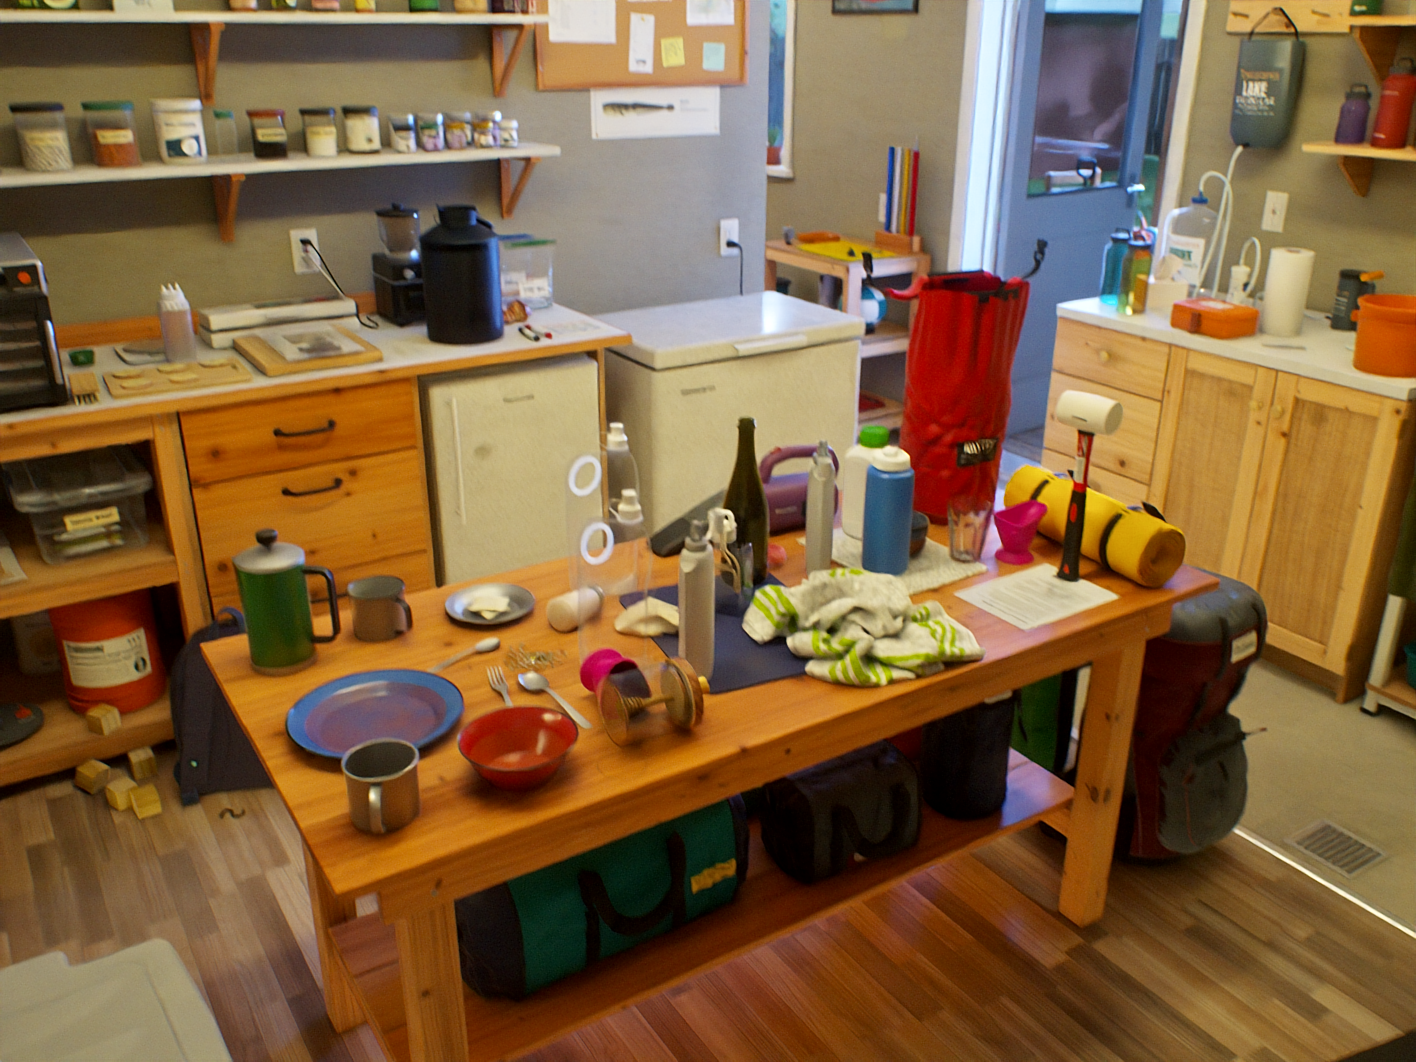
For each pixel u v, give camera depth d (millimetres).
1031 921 2475
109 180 3046
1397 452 2989
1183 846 2527
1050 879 2597
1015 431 5400
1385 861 2656
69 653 2913
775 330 3578
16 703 2982
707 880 2052
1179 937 2433
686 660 1701
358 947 2038
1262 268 3834
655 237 3936
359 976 1982
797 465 3776
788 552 2299
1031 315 5239
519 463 3282
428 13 3168
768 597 1993
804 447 2375
